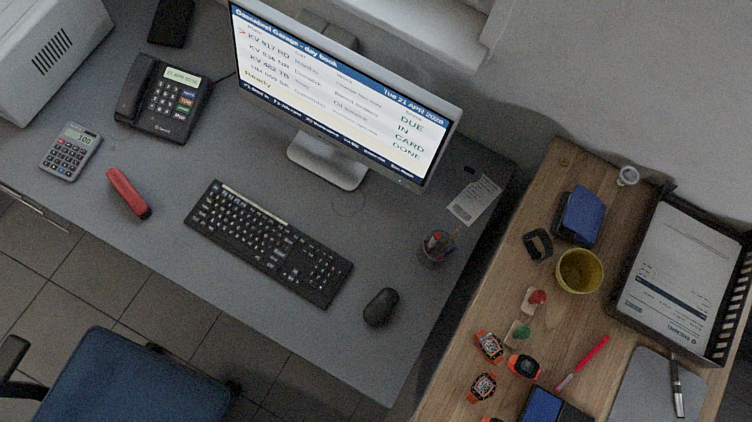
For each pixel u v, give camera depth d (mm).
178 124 1571
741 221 1388
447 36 1317
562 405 1236
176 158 1575
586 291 1280
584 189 1340
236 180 1571
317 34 1216
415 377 1836
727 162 1246
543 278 1334
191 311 2171
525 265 1340
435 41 1310
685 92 1142
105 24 1634
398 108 1241
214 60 1681
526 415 1219
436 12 1335
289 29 1212
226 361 2126
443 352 1551
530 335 1289
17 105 1486
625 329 1314
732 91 1084
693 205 1428
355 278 1516
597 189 1420
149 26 1697
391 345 1470
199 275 1480
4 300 2120
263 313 1465
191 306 2177
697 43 1035
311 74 1297
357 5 1321
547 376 1263
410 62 1516
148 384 1647
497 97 1457
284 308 1474
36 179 1520
